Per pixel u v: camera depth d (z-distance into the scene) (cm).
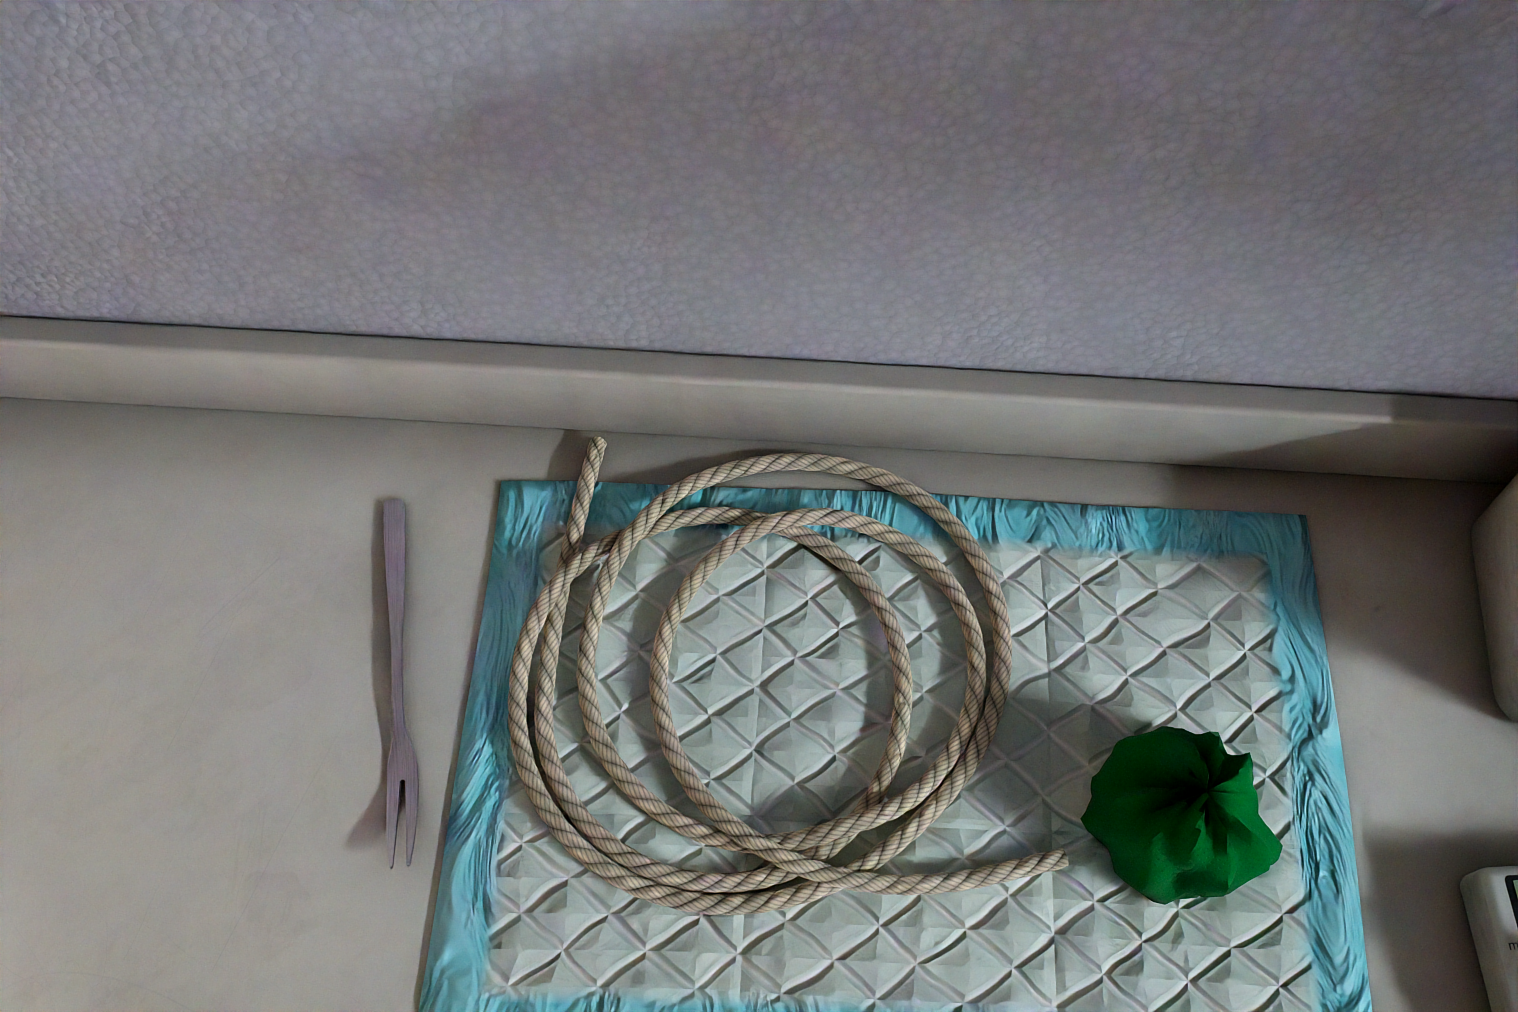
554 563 58.9
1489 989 50.6
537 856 53.3
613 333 57.6
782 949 51.7
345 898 52.7
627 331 57.4
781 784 54.6
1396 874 53.3
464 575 58.9
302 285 55.8
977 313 54.6
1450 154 44.7
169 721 55.8
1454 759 55.4
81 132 48.1
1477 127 43.5
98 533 59.7
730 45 42.5
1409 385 57.2
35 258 55.2
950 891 52.3
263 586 58.6
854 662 57.0
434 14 42.1
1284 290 51.9
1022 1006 50.9
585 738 55.4
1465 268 50.0
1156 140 45.1
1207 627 57.8
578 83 44.4
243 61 44.4
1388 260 49.9
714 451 61.7
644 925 52.1
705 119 45.6
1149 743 51.3
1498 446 58.1
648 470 61.3
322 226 52.2
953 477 61.2
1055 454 61.2
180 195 51.0
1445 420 56.9
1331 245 49.3
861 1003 50.9
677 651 57.2
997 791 54.5
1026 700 56.3
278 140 47.8
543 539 59.5
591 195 49.5
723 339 57.5
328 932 52.1
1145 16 40.4
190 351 58.2
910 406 58.3
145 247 54.1
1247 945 51.9
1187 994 51.1
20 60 45.0
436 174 49.0
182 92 45.9
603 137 46.7
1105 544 59.5
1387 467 60.4
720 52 42.8
